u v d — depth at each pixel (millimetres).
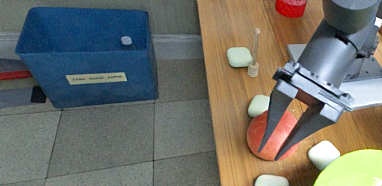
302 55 305
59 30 1127
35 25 1042
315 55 296
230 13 678
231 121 481
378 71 675
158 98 1283
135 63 1095
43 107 1094
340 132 544
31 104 1083
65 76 1019
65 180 960
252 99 506
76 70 1019
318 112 275
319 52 297
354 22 265
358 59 589
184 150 1164
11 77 1064
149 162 1088
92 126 1108
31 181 924
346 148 523
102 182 993
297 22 746
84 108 1144
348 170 336
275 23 711
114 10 1160
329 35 302
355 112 593
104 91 1131
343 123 562
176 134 1198
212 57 564
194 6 1317
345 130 551
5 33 1085
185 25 1369
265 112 437
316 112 285
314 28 753
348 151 520
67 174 974
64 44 1172
